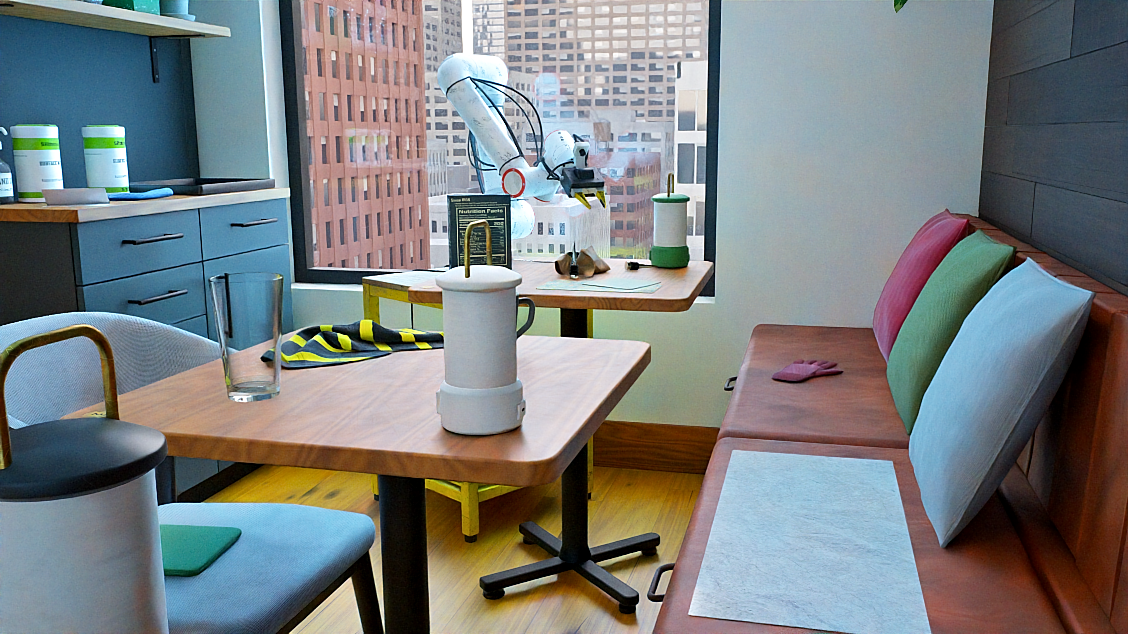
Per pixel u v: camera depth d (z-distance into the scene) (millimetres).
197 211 2707
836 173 2864
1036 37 2125
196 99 3318
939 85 2755
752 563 1306
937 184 2803
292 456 1039
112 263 2387
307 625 2166
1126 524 1134
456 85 2688
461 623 2172
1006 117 2428
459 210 2127
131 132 2997
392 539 1337
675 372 3089
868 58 2787
